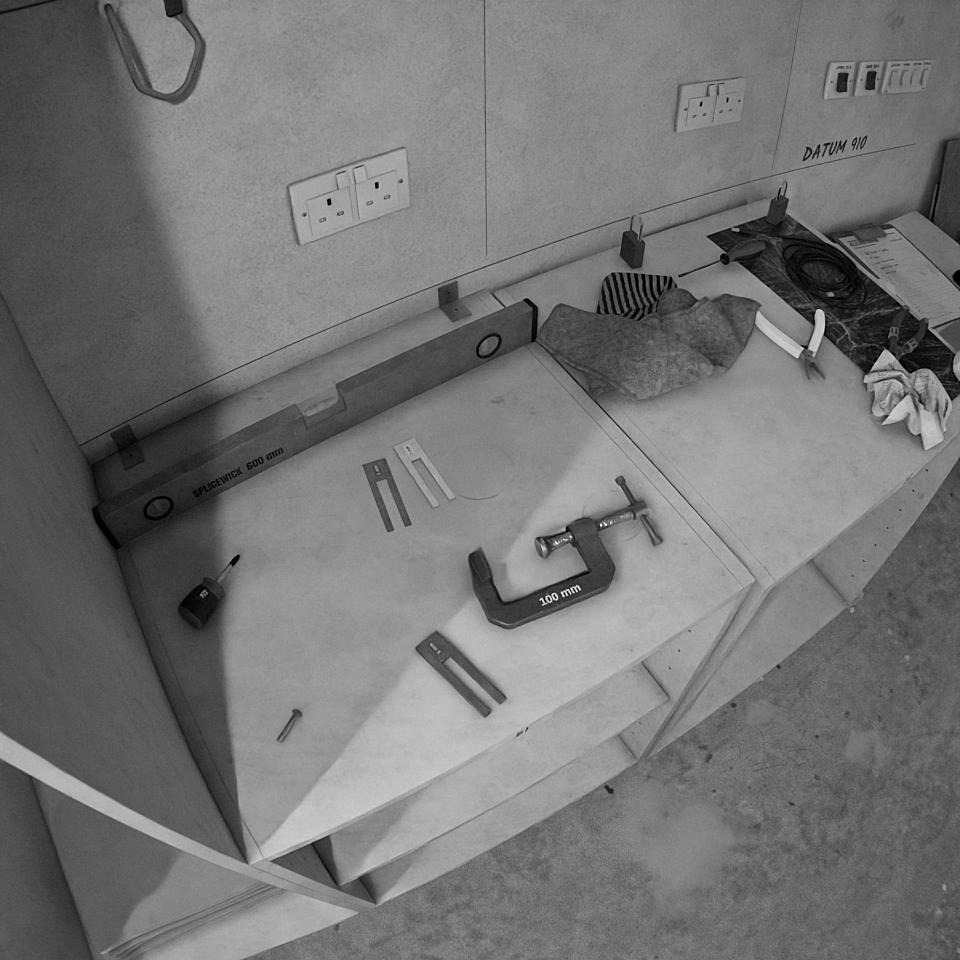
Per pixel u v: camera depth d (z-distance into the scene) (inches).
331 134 29.84
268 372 37.80
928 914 47.38
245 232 31.09
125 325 30.59
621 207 43.31
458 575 31.23
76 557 23.47
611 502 33.45
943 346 40.55
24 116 20.62
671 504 33.39
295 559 31.59
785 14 36.99
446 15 27.95
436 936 49.61
